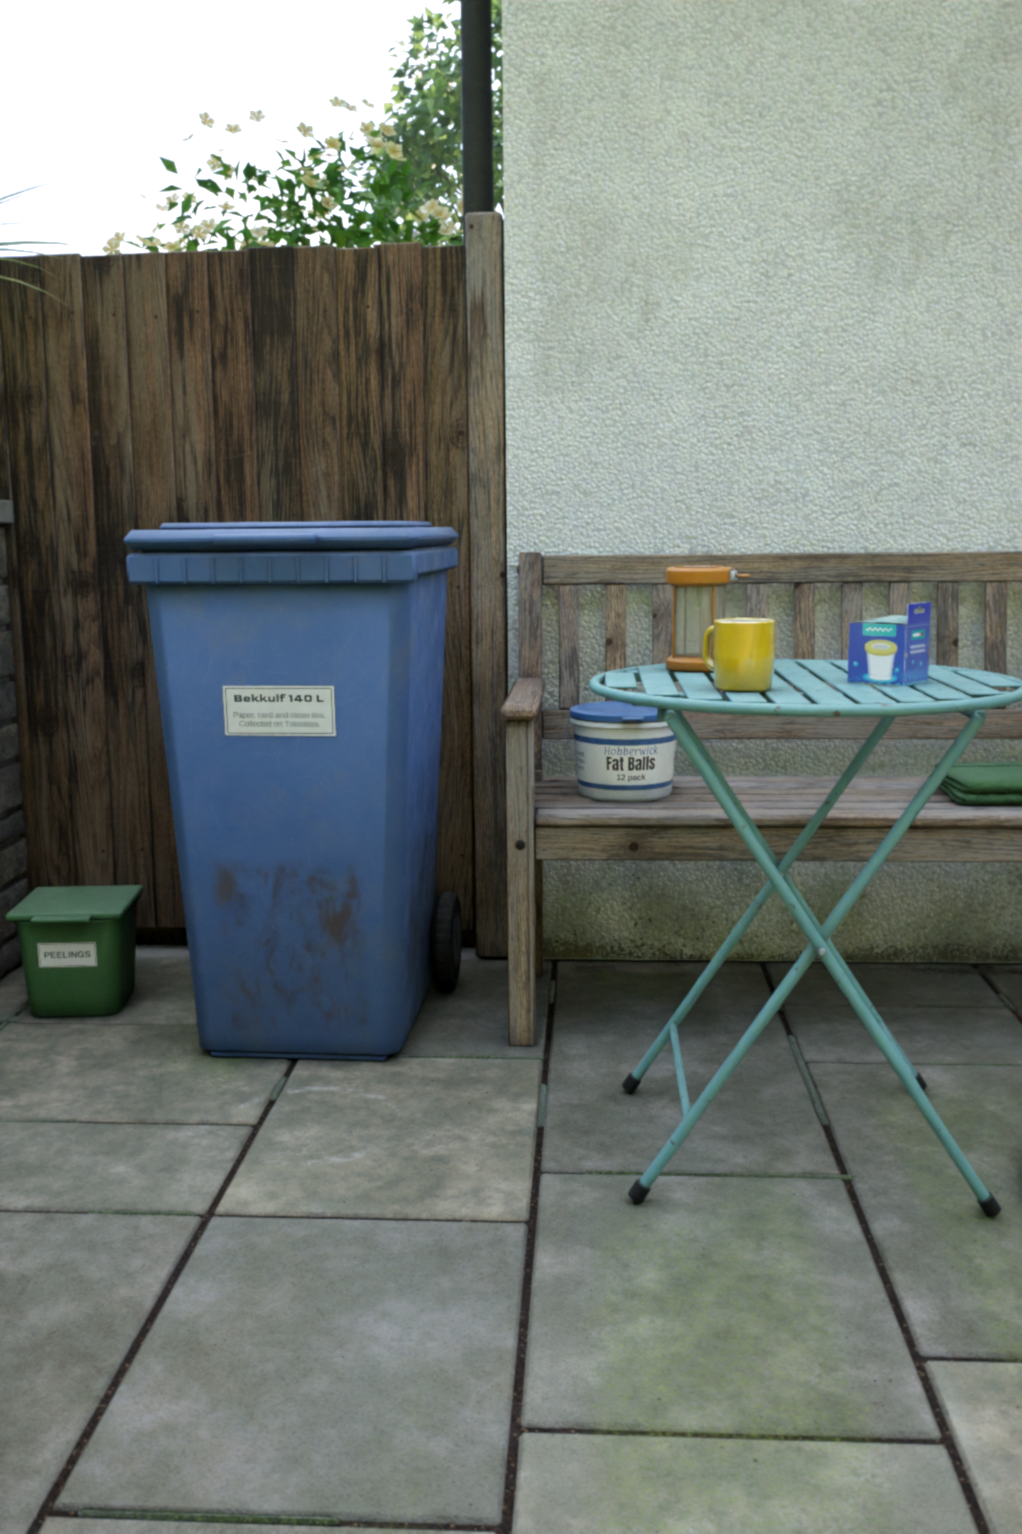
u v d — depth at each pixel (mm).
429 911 2782
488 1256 1833
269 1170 2085
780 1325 1668
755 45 2760
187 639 2366
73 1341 1649
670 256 2835
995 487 2870
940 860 2480
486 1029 2662
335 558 2296
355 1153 2139
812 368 2854
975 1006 2763
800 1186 2018
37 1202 1994
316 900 2444
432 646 2617
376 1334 1658
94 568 3016
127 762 3086
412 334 2896
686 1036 2617
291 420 2939
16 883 3060
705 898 3049
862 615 2875
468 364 2898
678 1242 1864
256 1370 1589
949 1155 1911
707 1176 2057
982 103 2752
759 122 2783
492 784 3039
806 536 2909
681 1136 1946
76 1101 2345
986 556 2845
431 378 2913
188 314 2919
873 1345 1626
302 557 2301
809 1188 2012
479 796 3045
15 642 3054
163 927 3150
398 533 2278
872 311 2828
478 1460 1432
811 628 2879
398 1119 2261
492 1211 1954
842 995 2835
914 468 2874
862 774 2984
